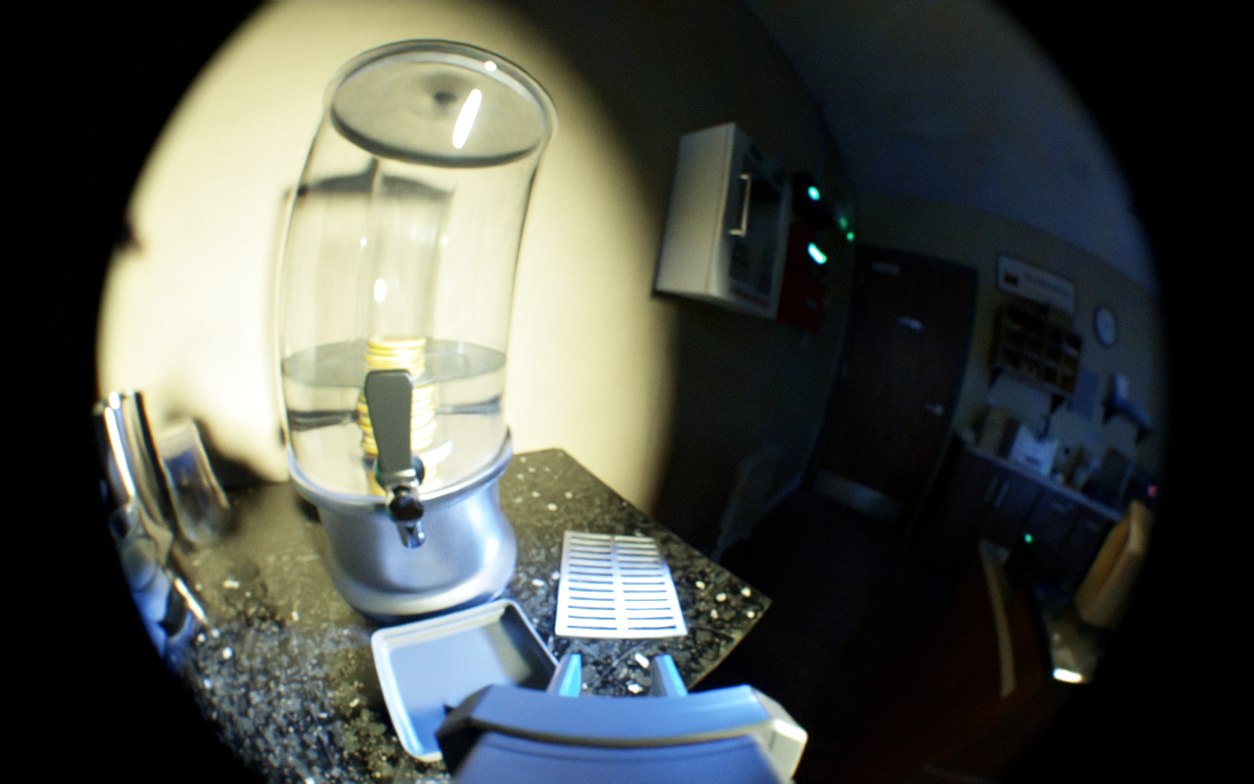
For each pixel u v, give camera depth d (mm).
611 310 607
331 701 66
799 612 1086
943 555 1110
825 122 1128
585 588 280
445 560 203
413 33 156
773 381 1281
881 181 1452
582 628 231
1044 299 710
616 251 570
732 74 592
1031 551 226
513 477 461
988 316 1137
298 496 241
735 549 1551
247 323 180
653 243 623
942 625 428
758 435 1340
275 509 197
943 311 1421
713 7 433
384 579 170
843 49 536
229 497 151
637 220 577
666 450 876
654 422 801
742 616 261
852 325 1975
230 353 165
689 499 1070
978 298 1181
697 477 1056
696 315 790
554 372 563
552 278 502
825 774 295
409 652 147
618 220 548
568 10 273
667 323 725
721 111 619
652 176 561
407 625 159
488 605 211
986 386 1197
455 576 213
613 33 352
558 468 519
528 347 513
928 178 1101
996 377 1066
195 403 117
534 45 290
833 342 1947
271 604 98
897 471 1745
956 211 1158
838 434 2122
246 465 201
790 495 2222
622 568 320
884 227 1654
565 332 553
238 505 155
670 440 874
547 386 562
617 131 470
